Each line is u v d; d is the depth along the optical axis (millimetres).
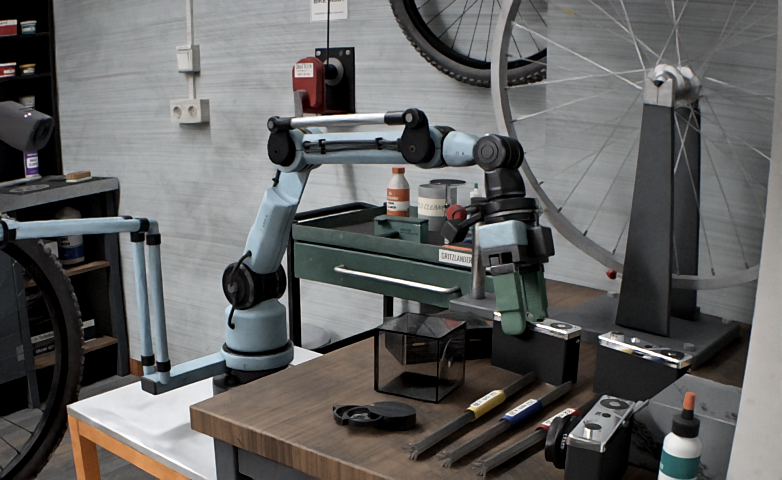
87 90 3159
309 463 865
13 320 3084
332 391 997
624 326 1159
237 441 930
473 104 2126
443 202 2127
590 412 753
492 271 994
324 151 1156
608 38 1258
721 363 1094
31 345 3178
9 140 956
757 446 317
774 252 285
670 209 1044
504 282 990
